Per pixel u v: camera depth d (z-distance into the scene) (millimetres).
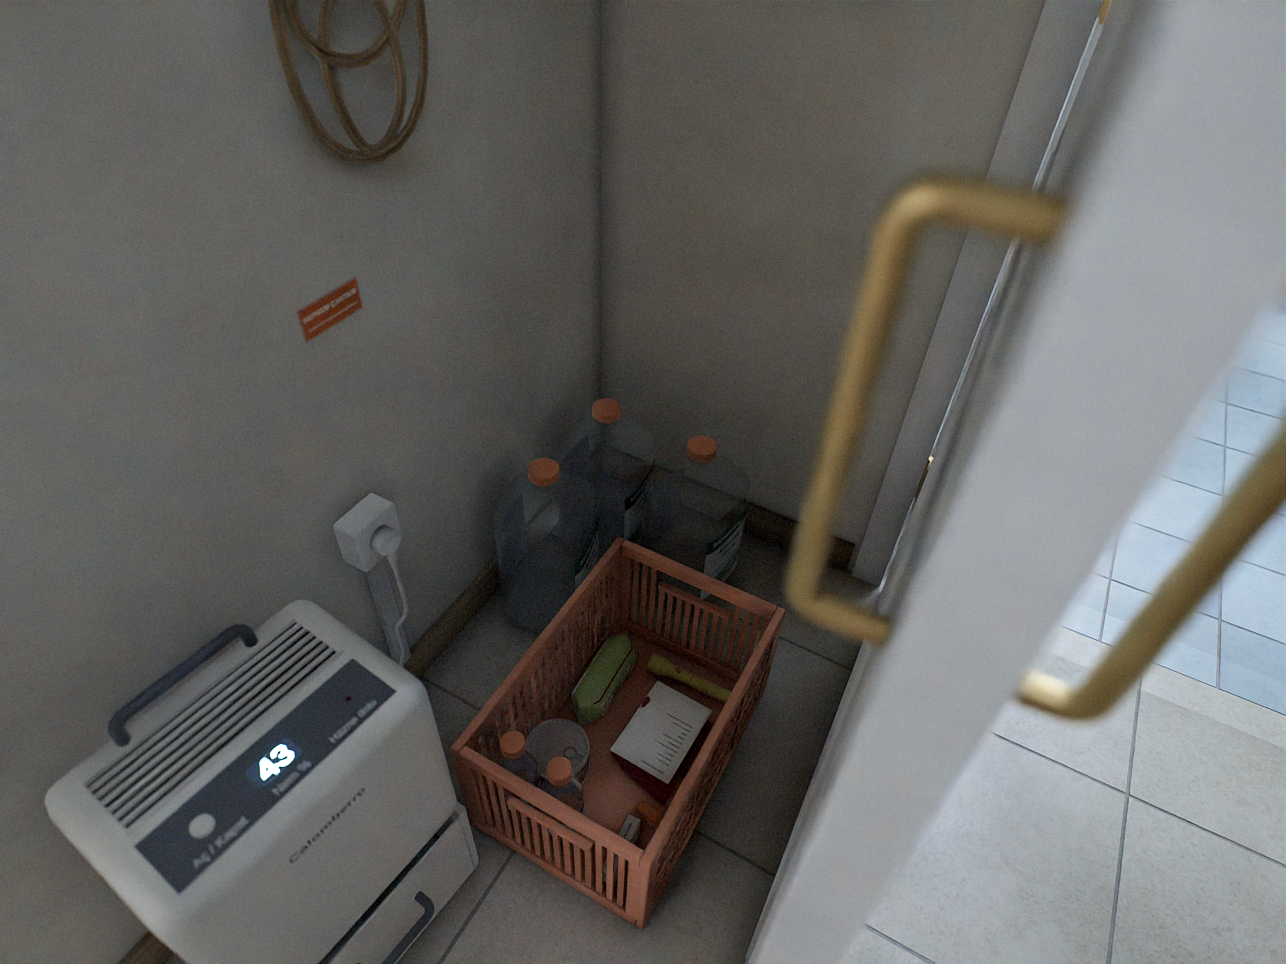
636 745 1257
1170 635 289
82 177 635
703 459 1328
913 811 329
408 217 973
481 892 1144
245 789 732
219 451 851
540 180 1189
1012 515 220
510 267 1202
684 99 1188
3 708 740
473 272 1127
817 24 1039
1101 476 200
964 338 1184
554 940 1103
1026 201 226
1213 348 171
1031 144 991
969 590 243
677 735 1273
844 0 1008
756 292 1326
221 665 826
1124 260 168
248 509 916
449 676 1398
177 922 658
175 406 784
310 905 809
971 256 1108
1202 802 1278
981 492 220
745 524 1664
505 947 1094
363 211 906
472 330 1175
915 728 296
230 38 700
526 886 1152
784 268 1274
